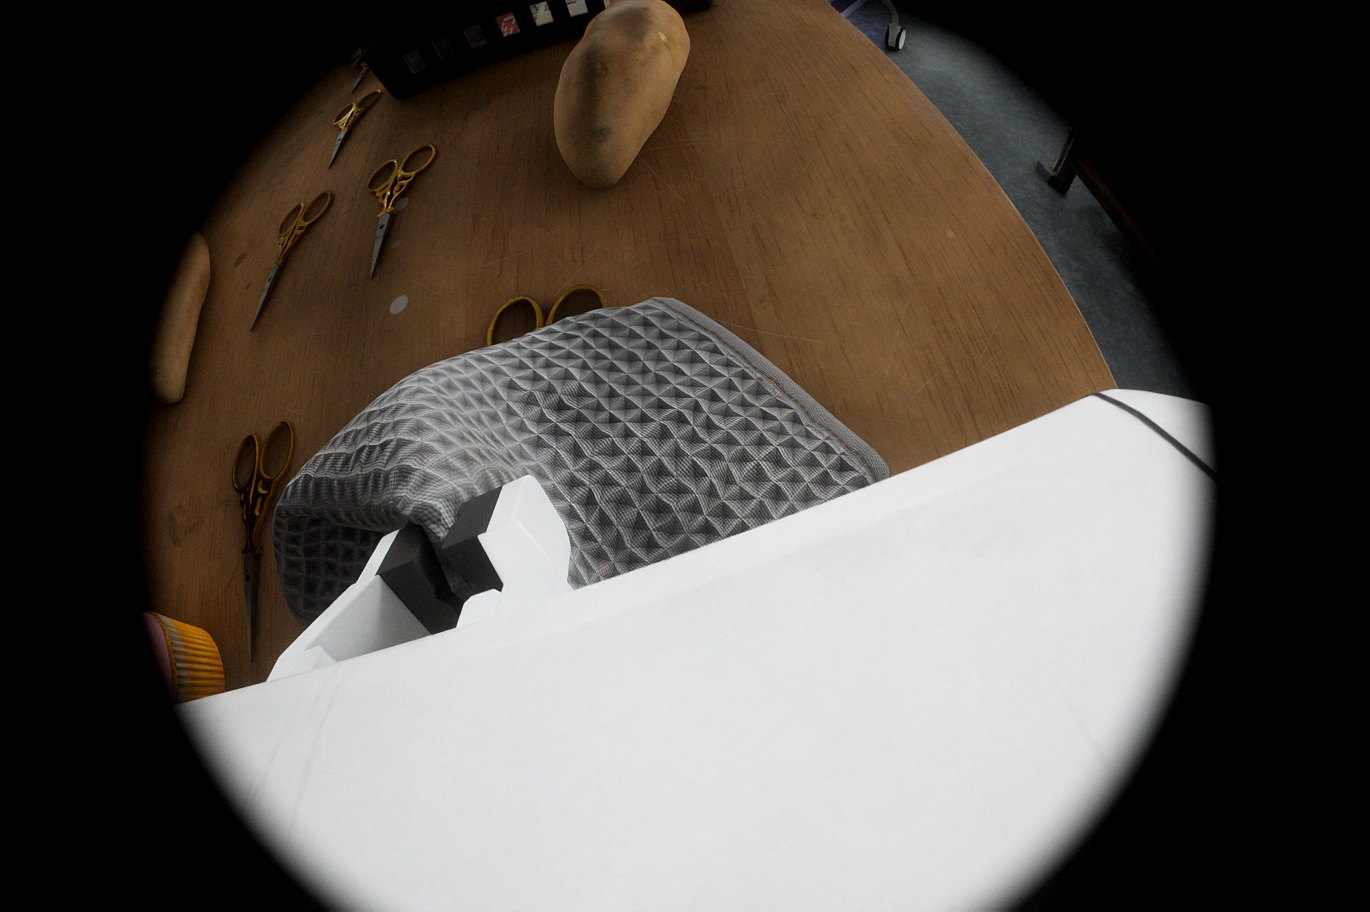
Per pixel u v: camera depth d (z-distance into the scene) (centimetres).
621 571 13.7
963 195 17.7
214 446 20.5
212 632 17.3
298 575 14.8
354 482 10.9
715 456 14.5
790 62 22.0
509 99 24.6
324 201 25.1
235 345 22.6
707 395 15.3
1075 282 107.0
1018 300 15.9
